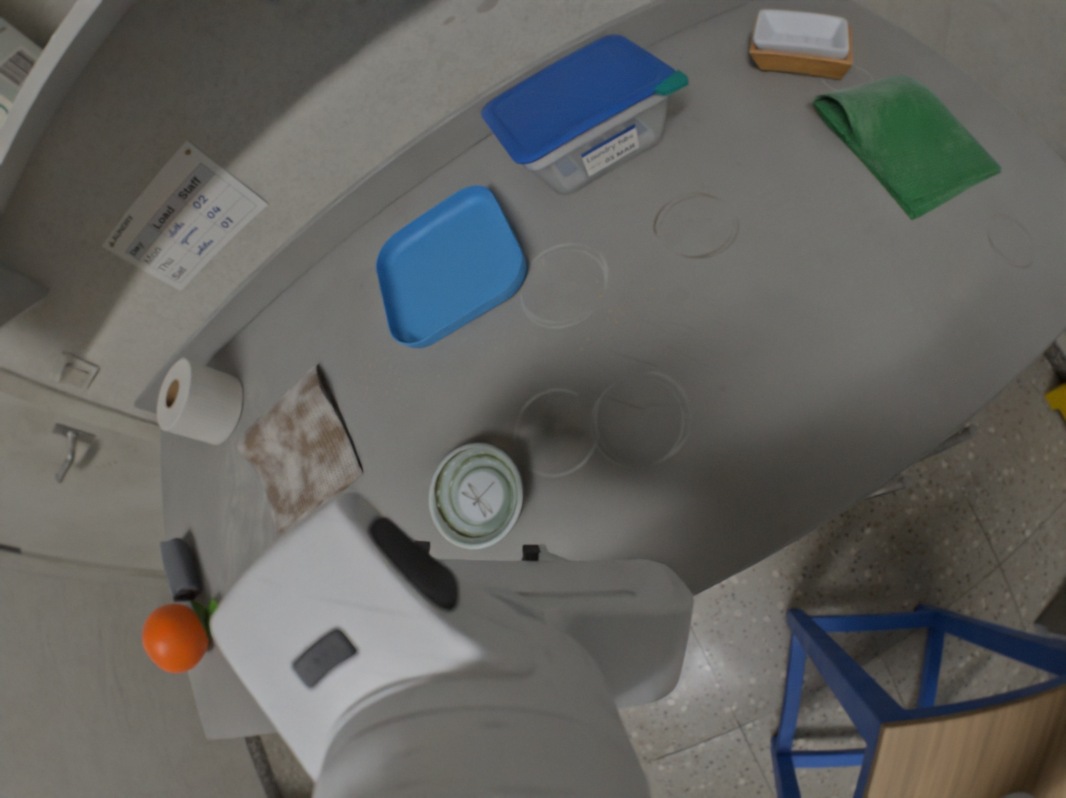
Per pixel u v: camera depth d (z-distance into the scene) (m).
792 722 0.804
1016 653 0.408
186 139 0.412
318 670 0.096
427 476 0.453
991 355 0.287
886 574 0.936
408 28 0.434
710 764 0.935
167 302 0.581
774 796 0.837
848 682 0.433
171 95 0.358
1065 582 0.678
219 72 0.371
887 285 0.341
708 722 0.981
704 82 0.483
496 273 0.496
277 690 0.097
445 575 0.121
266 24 0.354
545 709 0.089
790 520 0.322
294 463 0.521
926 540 0.918
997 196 0.311
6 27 0.113
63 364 0.528
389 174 0.572
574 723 0.088
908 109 0.353
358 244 0.613
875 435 0.314
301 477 0.510
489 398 0.453
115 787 0.721
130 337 0.587
